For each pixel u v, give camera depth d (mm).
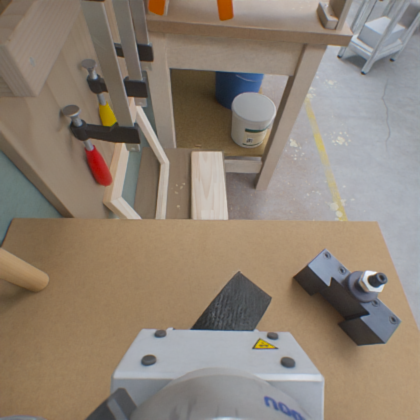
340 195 1440
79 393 220
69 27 282
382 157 1618
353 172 1534
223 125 1336
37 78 227
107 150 554
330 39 709
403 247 1310
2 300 250
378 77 2065
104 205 540
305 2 779
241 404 67
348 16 2562
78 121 374
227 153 1244
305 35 698
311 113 1770
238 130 1197
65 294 257
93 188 481
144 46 497
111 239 290
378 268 301
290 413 71
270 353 115
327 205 1398
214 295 270
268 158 1188
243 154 1254
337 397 235
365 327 230
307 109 1788
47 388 219
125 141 407
